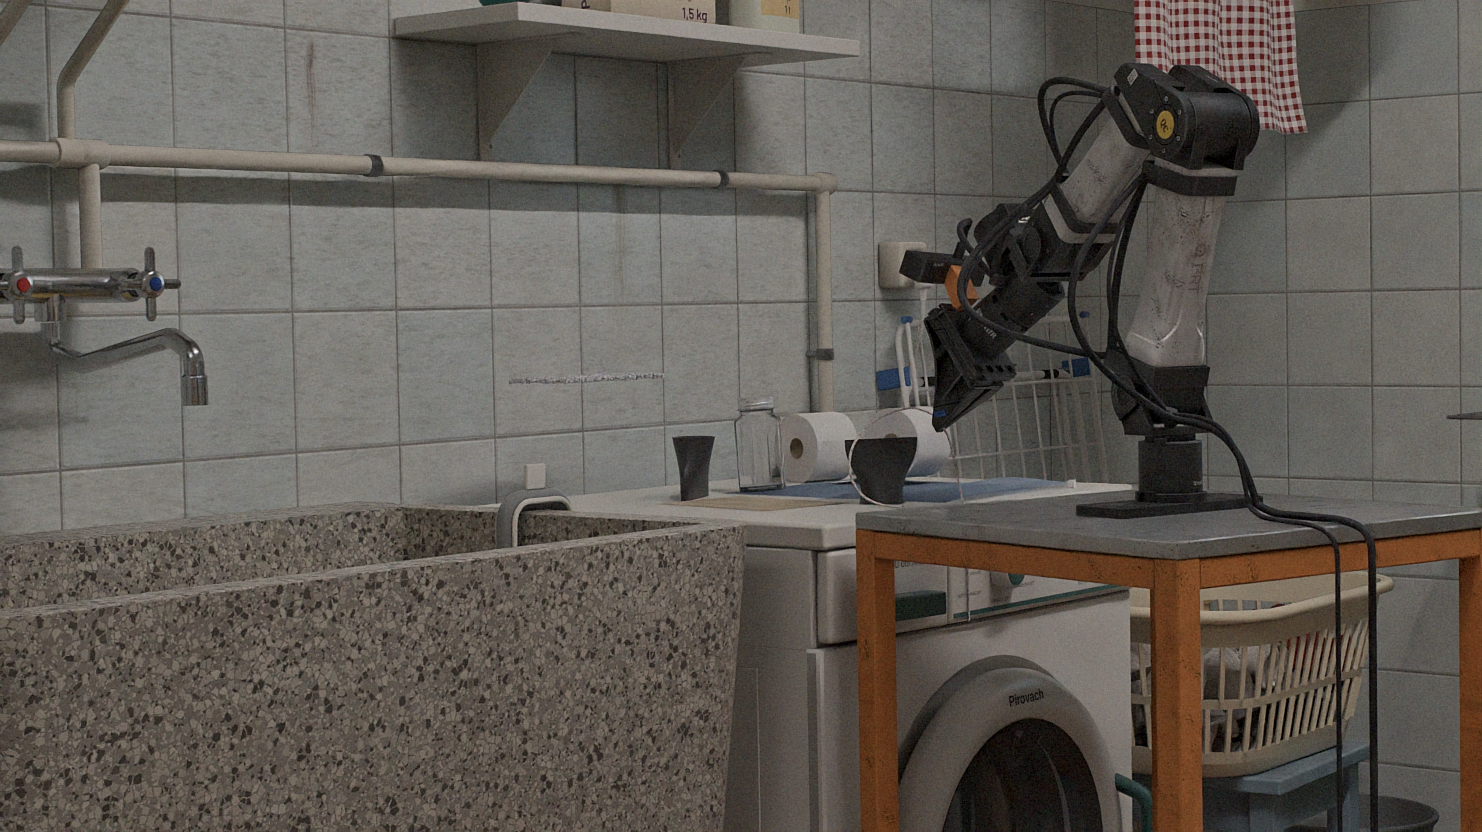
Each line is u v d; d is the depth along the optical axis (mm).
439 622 2111
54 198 2511
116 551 2437
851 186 3536
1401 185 4047
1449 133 3991
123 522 2582
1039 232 2565
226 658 1937
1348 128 4101
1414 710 4075
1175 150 2357
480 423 2977
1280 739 3604
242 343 2698
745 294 3357
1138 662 3516
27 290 2328
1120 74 2426
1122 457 4118
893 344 3619
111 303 2566
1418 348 4041
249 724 1960
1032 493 2864
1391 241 4062
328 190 2789
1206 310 4282
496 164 2933
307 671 2002
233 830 1957
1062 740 2815
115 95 2567
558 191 3075
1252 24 3421
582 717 2260
